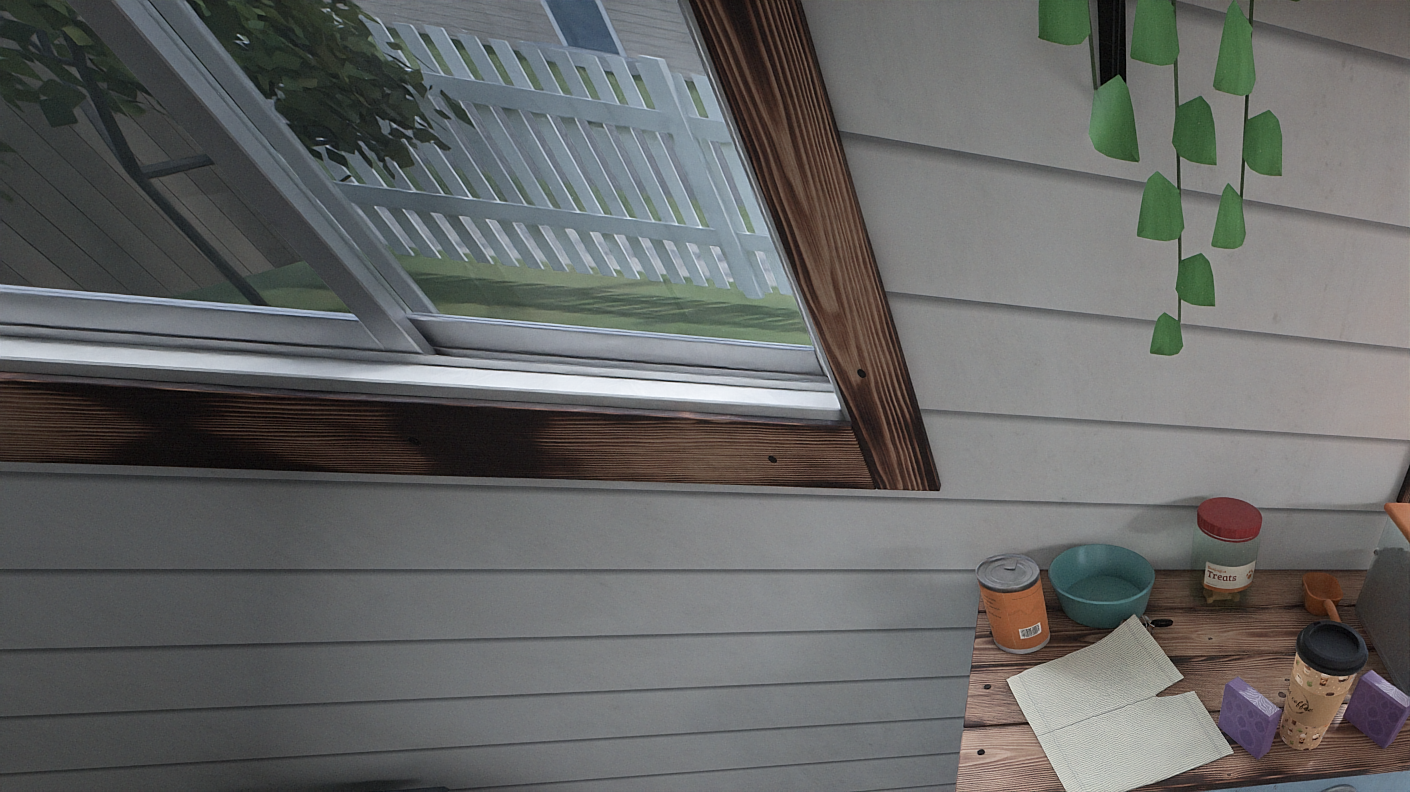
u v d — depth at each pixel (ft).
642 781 3.417
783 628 2.792
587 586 2.434
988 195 1.748
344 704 2.631
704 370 2.119
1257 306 2.129
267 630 2.308
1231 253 1.986
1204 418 2.413
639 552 2.368
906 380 2.036
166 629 2.229
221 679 2.425
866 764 3.716
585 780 3.315
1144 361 2.196
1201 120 1.209
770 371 2.174
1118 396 2.275
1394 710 2.172
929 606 2.866
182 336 1.746
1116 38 1.455
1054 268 1.919
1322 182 1.886
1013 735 2.108
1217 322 2.143
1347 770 2.234
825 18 1.437
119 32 1.347
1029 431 2.310
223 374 1.712
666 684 2.909
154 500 1.911
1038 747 2.087
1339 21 1.617
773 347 2.122
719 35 1.391
